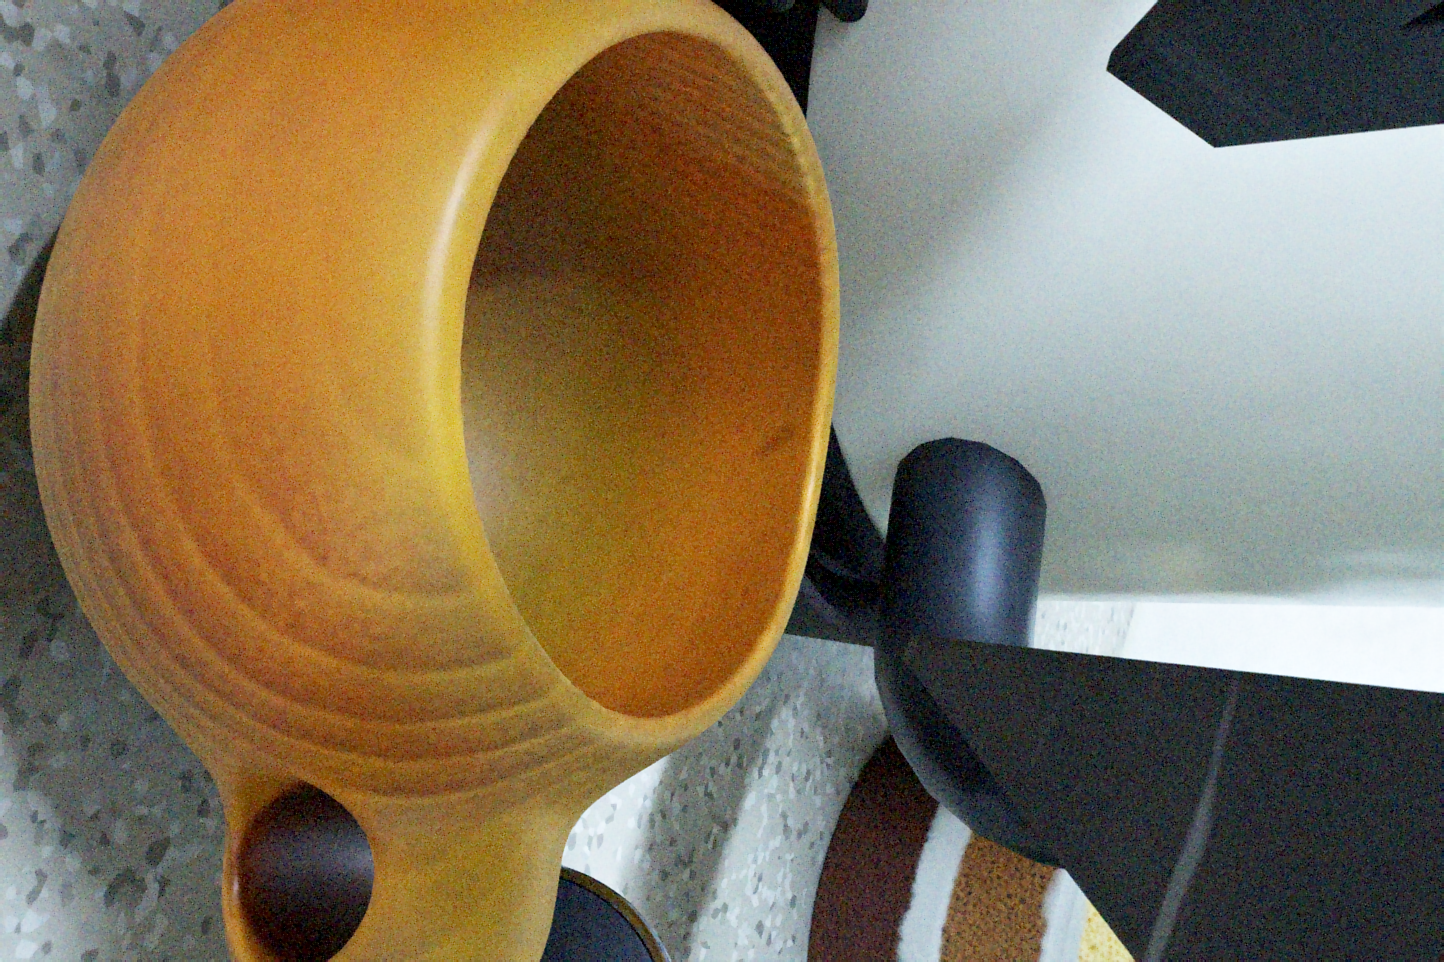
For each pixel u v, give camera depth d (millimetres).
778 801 374
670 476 246
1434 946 65
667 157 235
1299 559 296
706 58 212
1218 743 81
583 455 251
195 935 245
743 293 238
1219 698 83
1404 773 70
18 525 215
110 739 230
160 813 238
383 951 190
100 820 230
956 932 375
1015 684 100
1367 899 69
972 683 105
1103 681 92
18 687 217
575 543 248
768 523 232
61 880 226
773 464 235
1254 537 294
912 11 281
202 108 178
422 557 172
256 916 202
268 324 170
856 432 305
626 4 187
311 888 211
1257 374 271
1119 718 89
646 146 235
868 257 288
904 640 276
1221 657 530
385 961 190
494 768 189
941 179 280
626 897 330
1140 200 269
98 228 181
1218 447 281
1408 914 66
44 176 213
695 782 346
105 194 182
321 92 175
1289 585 307
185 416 173
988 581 280
